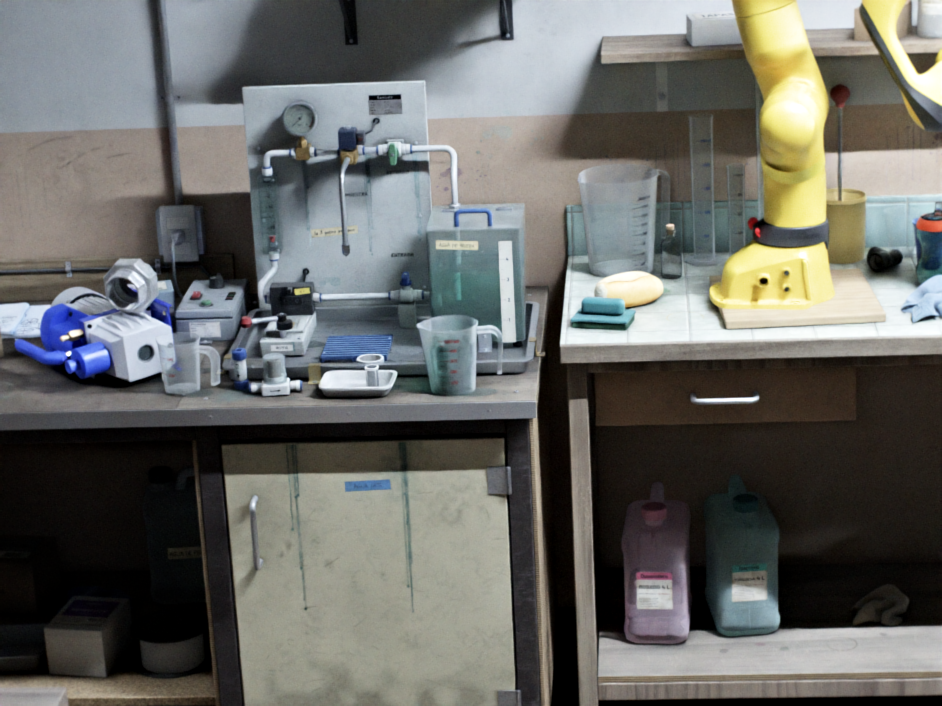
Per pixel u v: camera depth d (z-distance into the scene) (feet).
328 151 14.276
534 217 15.114
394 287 14.637
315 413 13.243
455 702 13.877
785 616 14.833
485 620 13.693
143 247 15.348
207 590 13.753
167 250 15.192
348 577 13.661
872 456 15.492
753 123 14.825
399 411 13.207
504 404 13.153
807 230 13.631
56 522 16.022
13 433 13.507
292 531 13.589
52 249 15.392
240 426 13.403
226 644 13.847
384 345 14.030
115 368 13.627
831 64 14.673
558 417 15.544
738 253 13.882
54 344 14.004
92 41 14.926
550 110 14.882
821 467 15.540
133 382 13.764
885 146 14.819
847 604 14.957
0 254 15.426
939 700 15.134
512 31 14.721
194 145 15.104
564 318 13.889
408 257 14.569
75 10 14.869
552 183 15.034
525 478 13.387
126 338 13.561
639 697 14.190
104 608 14.614
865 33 14.137
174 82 14.978
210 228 15.277
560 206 15.080
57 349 14.006
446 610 13.689
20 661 14.466
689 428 15.510
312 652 13.832
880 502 15.593
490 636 13.724
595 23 14.685
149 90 15.006
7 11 14.898
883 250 14.520
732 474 15.596
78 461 15.866
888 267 14.556
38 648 14.820
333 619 13.754
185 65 14.938
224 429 13.415
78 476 15.902
